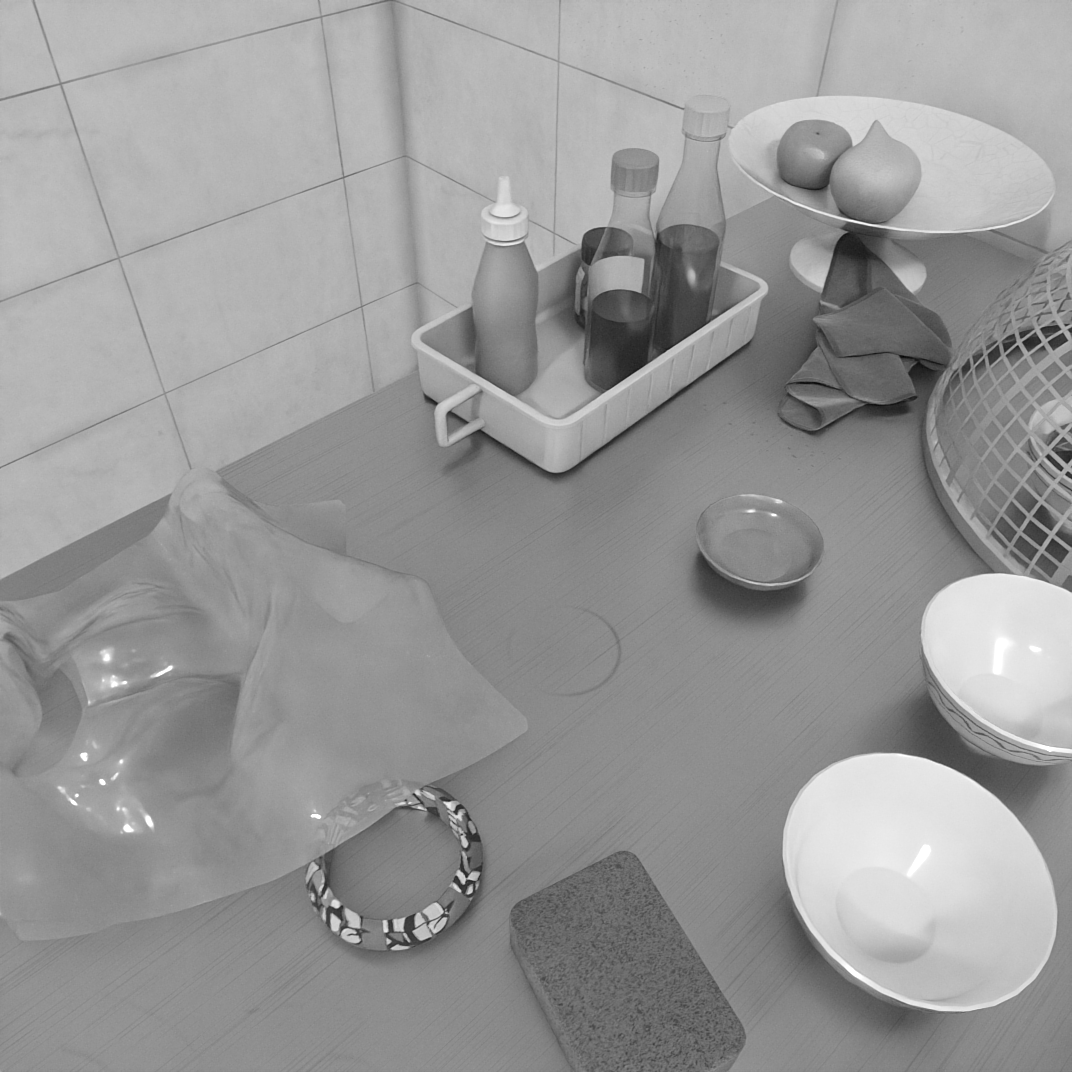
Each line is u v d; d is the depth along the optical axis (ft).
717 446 2.168
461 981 1.324
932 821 1.401
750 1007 1.301
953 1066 1.245
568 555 1.918
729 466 2.118
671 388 2.244
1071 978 1.326
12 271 4.087
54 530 4.968
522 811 1.513
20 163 3.867
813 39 3.073
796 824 1.325
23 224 4.010
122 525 1.971
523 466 2.113
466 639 1.763
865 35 2.934
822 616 1.808
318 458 2.128
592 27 3.756
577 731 1.621
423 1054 1.255
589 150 4.117
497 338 2.136
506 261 2.027
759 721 1.638
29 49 3.656
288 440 2.173
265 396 5.472
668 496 2.046
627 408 2.137
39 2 3.589
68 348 4.467
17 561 4.911
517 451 2.119
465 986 1.319
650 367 2.109
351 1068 1.242
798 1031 1.278
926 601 1.837
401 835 1.482
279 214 4.868
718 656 1.738
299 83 4.539
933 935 1.343
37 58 3.693
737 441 2.181
